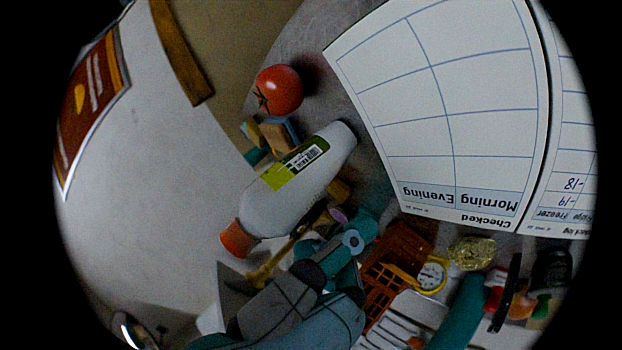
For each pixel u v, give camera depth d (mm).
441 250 188
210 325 242
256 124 343
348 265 101
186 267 404
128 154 247
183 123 397
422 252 192
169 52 268
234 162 544
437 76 63
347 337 50
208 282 462
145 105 272
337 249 93
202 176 467
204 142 461
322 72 130
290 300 58
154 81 273
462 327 80
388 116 109
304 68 139
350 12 69
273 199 111
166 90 321
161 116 331
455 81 56
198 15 289
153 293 248
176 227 395
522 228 52
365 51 82
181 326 289
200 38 346
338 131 150
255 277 373
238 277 482
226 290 343
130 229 242
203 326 230
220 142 501
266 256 632
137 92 230
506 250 80
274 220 108
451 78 57
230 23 403
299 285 67
